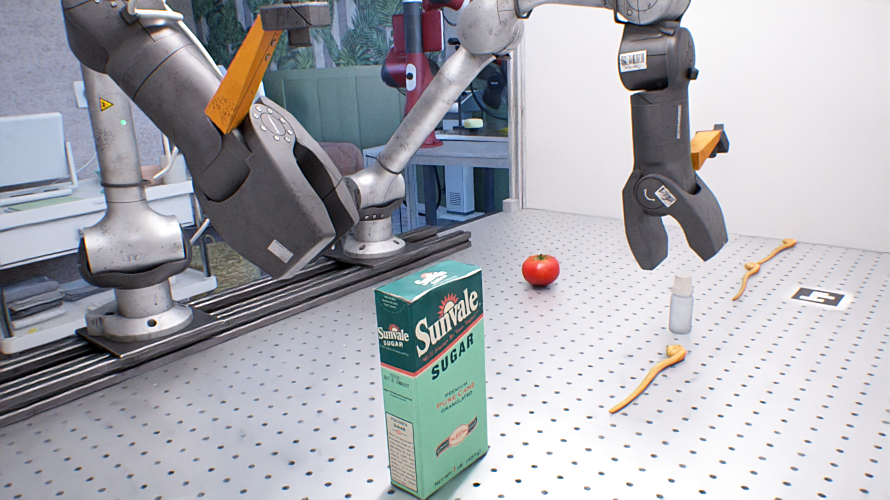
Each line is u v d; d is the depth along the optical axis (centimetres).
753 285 96.1
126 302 77.8
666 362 72.0
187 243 80.5
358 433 62.0
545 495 51.9
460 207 440.9
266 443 61.0
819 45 107.3
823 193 112.3
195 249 289.6
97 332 78.9
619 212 138.5
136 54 47.3
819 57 107.7
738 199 121.9
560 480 53.6
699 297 92.4
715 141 80.8
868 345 75.0
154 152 221.9
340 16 514.1
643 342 78.8
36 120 179.0
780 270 102.1
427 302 48.4
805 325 81.3
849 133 107.6
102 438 63.0
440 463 52.4
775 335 78.9
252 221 48.6
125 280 76.6
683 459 55.6
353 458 58.0
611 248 118.2
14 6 183.5
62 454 60.6
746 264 103.2
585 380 70.2
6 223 152.8
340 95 536.5
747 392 66.0
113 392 72.3
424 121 94.9
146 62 47.4
